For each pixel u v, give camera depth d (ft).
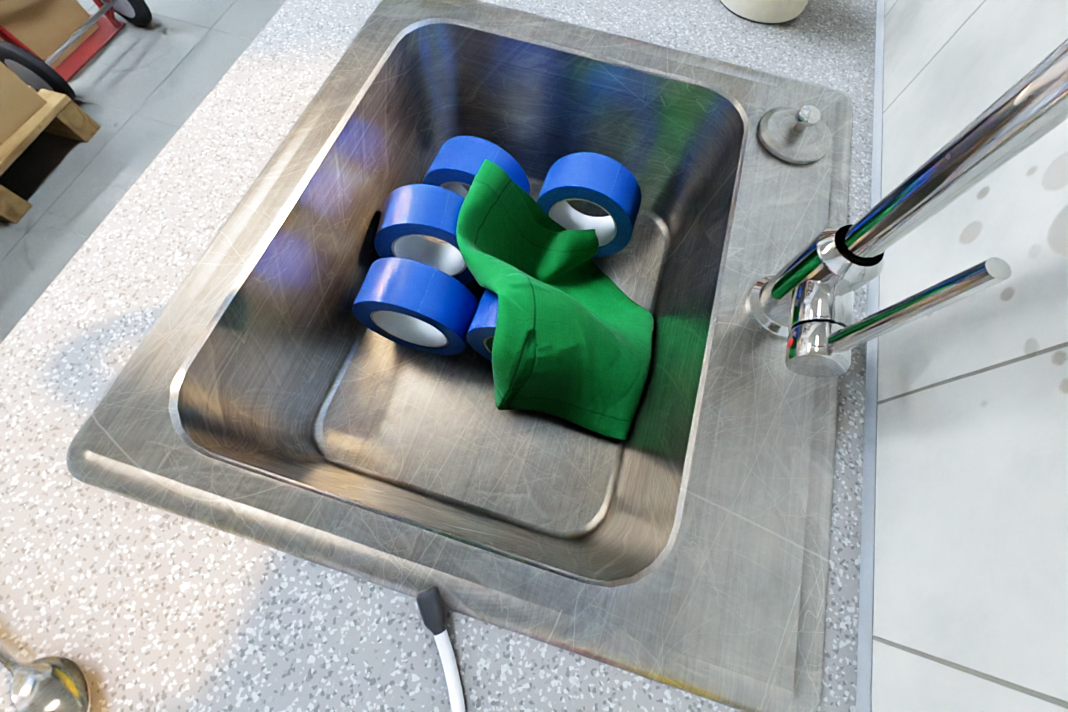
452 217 1.382
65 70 5.163
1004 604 0.632
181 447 0.895
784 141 1.246
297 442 1.344
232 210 1.115
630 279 1.743
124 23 5.493
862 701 0.843
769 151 1.258
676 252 1.654
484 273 1.257
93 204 4.549
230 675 0.768
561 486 1.445
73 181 4.640
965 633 0.671
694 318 1.192
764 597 0.845
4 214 4.310
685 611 0.830
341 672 0.777
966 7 1.104
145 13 5.300
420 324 1.556
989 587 0.658
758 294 1.055
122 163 4.753
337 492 0.913
